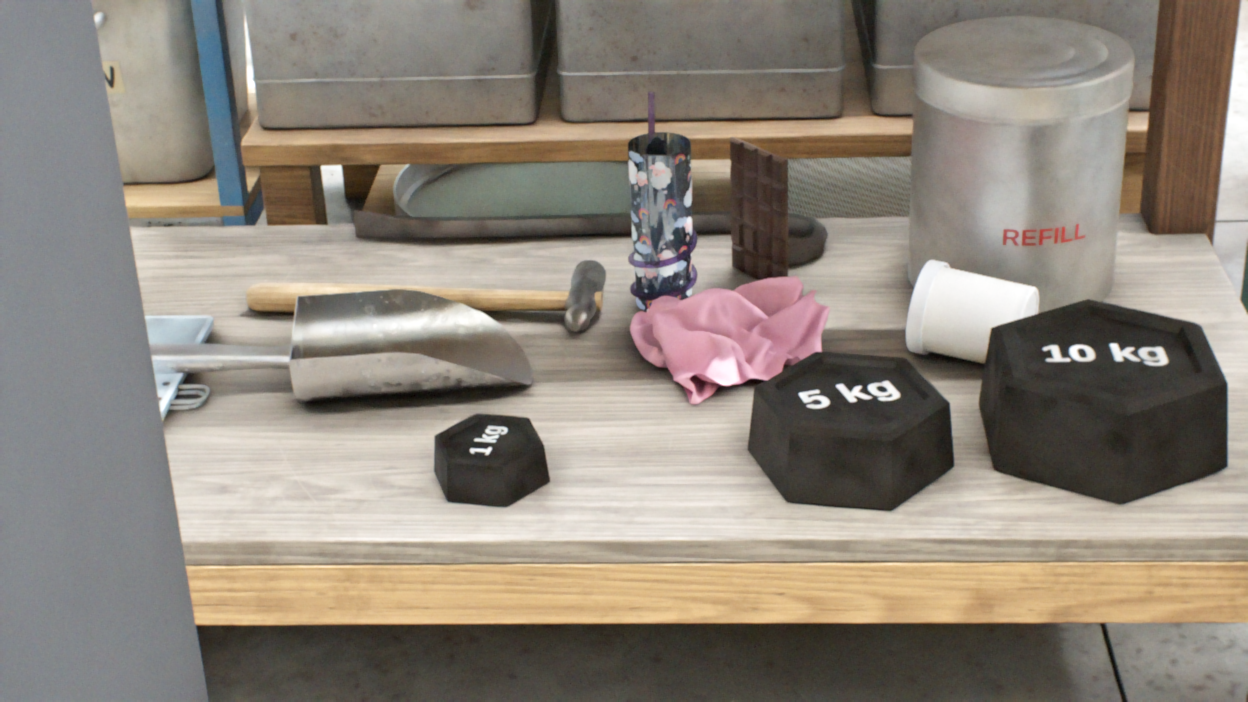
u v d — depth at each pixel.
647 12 1.847
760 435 1.403
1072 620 1.352
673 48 1.862
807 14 1.840
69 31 0.786
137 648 0.845
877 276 1.685
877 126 1.869
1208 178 1.713
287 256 1.764
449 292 1.640
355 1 1.850
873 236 1.757
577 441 1.456
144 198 2.035
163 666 0.895
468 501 1.382
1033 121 1.519
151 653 0.872
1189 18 1.648
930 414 1.364
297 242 1.790
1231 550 1.320
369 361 1.468
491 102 1.891
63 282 0.755
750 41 1.855
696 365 1.526
